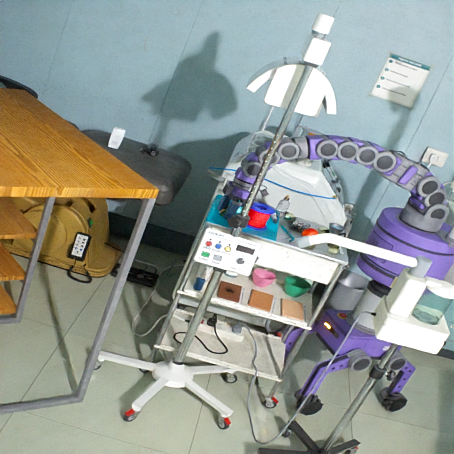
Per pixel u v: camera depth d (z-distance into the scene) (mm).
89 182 1943
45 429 2236
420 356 3517
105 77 3494
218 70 3423
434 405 3083
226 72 3424
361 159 2379
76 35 3411
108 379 2613
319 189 2837
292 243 2431
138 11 3330
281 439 2553
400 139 3480
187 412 2558
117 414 2428
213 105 3504
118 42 3408
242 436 2509
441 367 3462
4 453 2064
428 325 2030
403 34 3249
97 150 2236
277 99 2192
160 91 3499
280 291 2762
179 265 3737
